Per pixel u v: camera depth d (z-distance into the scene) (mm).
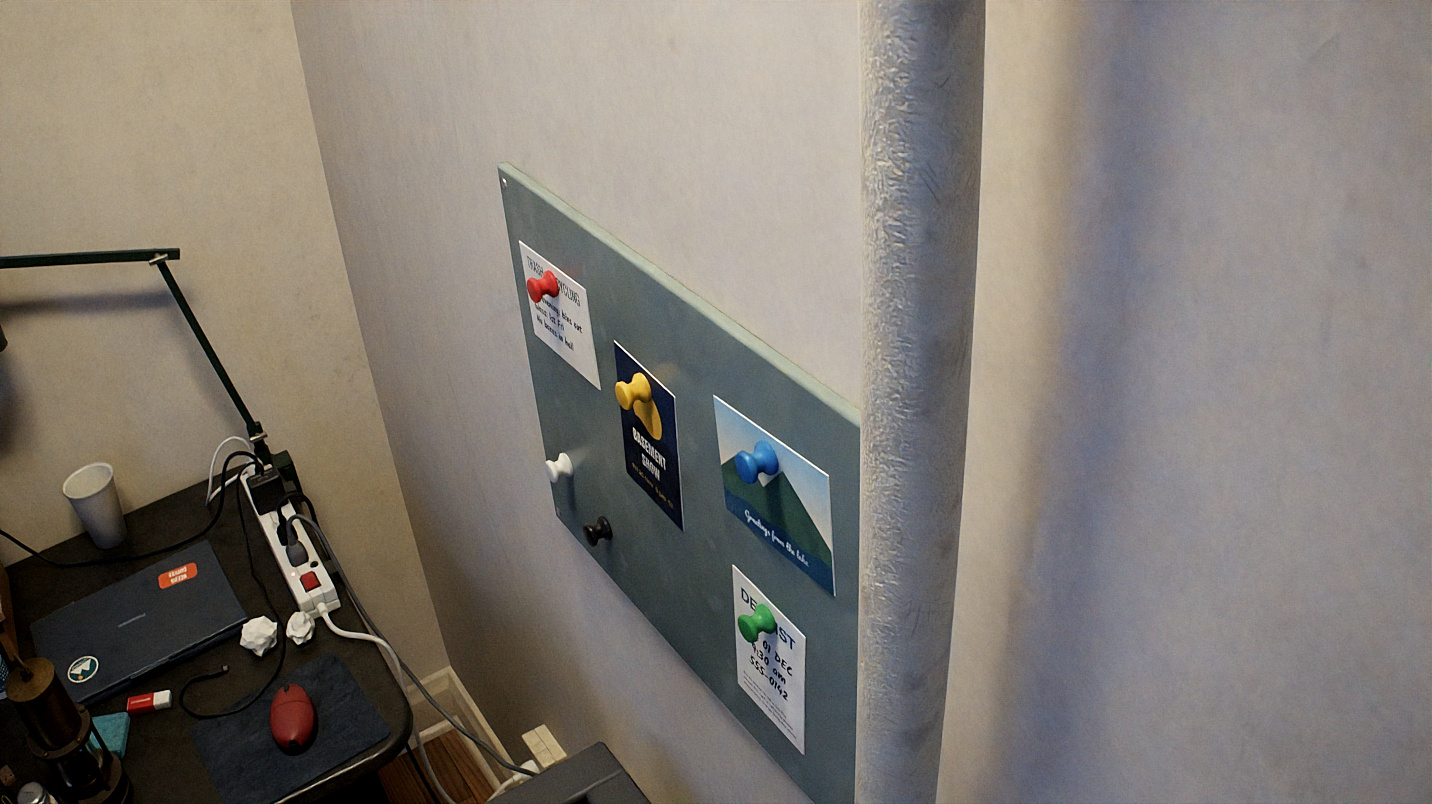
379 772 2191
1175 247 424
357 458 1937
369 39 1250
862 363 484
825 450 684
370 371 1884
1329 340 375
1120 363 472
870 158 427
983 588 614
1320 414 389
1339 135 343
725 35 640
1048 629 576
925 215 425
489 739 2107
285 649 1438
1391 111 322
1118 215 444
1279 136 365
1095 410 495
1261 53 359
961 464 500
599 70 788
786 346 705
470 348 1306
